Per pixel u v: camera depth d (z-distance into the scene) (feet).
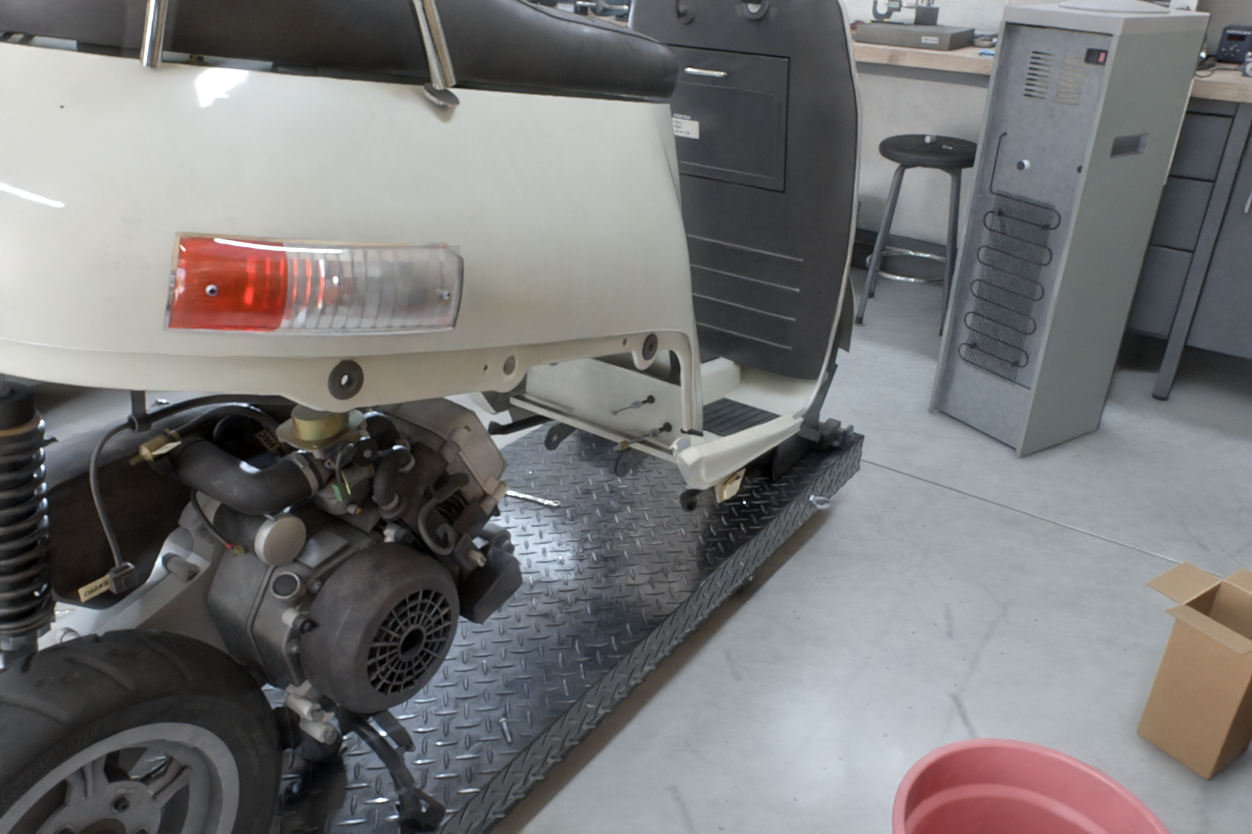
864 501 7.692
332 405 2.693
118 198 2.184
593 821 4.892
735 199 5.266
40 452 2.860
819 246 5.162
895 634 6.257
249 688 3.375
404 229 2.610
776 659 6.010
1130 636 6.310
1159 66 7.236
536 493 6.473
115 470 3.295
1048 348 7.932
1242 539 7.370
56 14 2.210
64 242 2.156
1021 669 5.996
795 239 5.173
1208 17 7.325
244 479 3.304
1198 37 7.357
